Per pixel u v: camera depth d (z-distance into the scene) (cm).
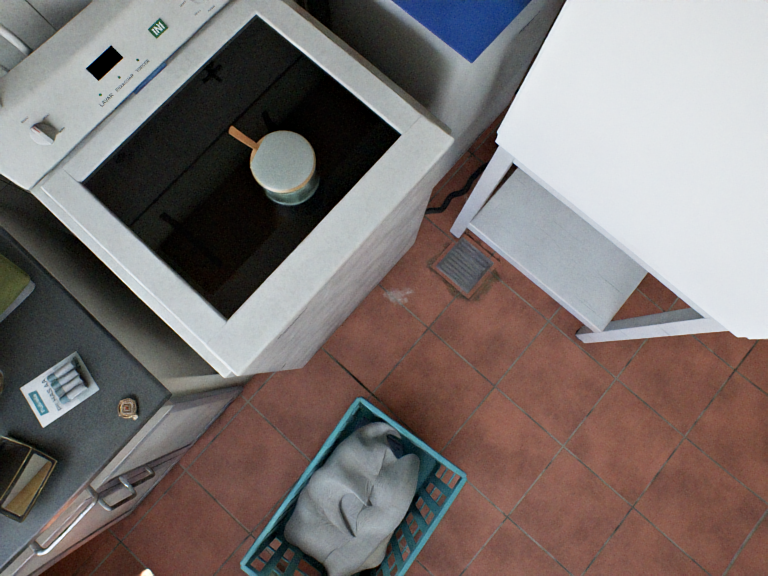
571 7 65.0
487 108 158.4
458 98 118.4
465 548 164.8
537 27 127.3
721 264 84.8
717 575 164.3
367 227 86.2
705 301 97.1
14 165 85.2
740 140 63.0
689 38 57.1
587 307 155.7
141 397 90.2
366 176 87.8
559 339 177.1
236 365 81.9
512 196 161.9
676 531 166.2
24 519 84.7
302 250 85.4
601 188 92.3
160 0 88.4
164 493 167.0
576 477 168.9
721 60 56.6
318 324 127.8
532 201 161.6
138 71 90.2
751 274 81.4
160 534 164.7
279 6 93.7
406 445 170.0
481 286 180.0
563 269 157.8
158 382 92.4
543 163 99.5
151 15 88.4
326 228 86.1
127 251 85.3
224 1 93.8
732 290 88.3
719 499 168.1
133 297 129.6
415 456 154.1
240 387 162.2
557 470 169.3
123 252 85.3
